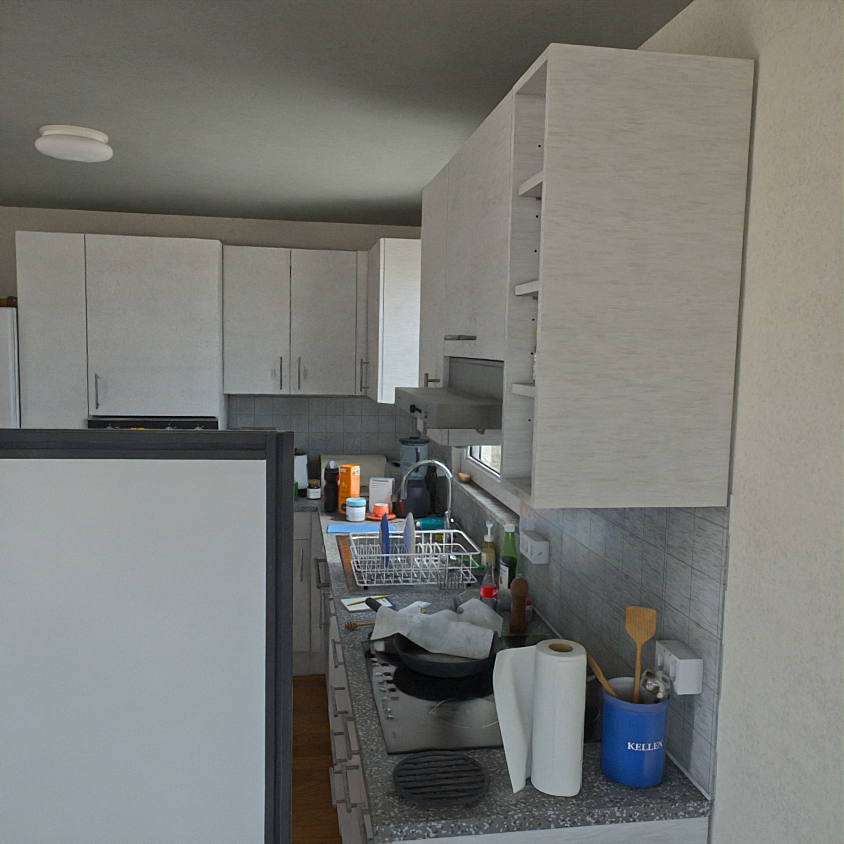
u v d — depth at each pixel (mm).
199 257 3759
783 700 1242
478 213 1729
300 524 3964
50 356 3695
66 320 3691
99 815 1242
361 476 4267
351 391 4169
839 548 1118
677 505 1370
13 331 3635
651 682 1474
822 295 1156
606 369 1324
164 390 3793
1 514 1180
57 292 3673
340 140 2629
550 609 2312
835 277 1130
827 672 1142
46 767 1225
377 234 4465
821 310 1158
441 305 2142
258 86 2095
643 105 1290
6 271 4173
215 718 1248
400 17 1635
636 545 1745
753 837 1322
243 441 1171
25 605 1197
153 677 1231
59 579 1199
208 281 3776
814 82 1179
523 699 1498
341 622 2304
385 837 1342
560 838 1397
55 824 1236
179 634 1229
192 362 3801
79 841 1243
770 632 1276
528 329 1503
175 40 1790
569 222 1289
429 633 2113
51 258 3654
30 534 1188
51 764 1226
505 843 1381
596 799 1431
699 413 1359
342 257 4093
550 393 1312
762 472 1299
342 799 2314
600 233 1299
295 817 2883
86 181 3423
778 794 1255
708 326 1346
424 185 3335
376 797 1421
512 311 1494
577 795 1442
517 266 1487
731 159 1323
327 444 4529
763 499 1296
